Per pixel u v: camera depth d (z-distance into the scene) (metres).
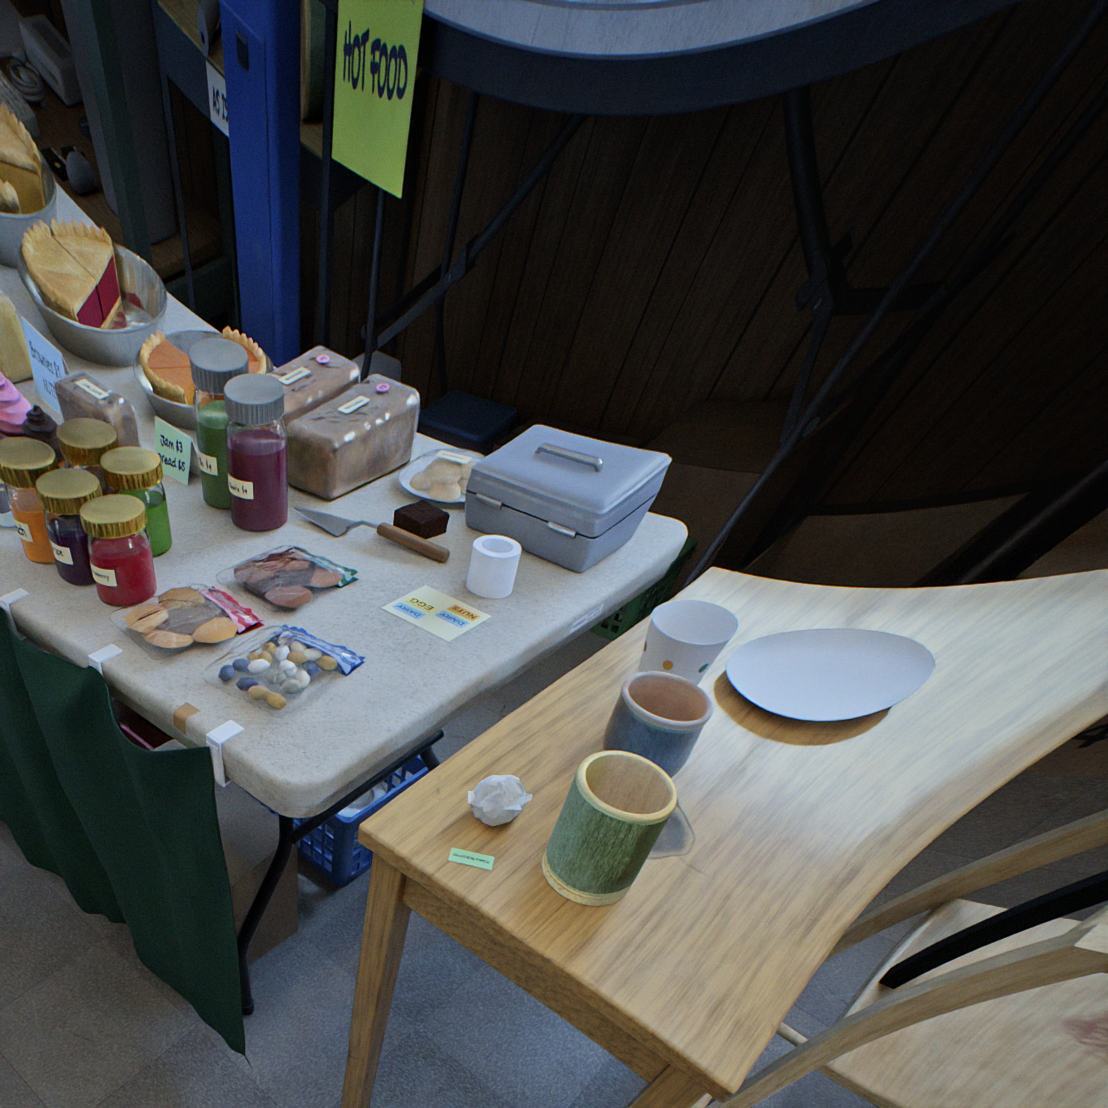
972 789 0.645
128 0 2.793
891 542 1.929
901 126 2.040
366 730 0.669
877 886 0.590
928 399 2.076
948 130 2.016
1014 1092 0.728
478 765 0.671
